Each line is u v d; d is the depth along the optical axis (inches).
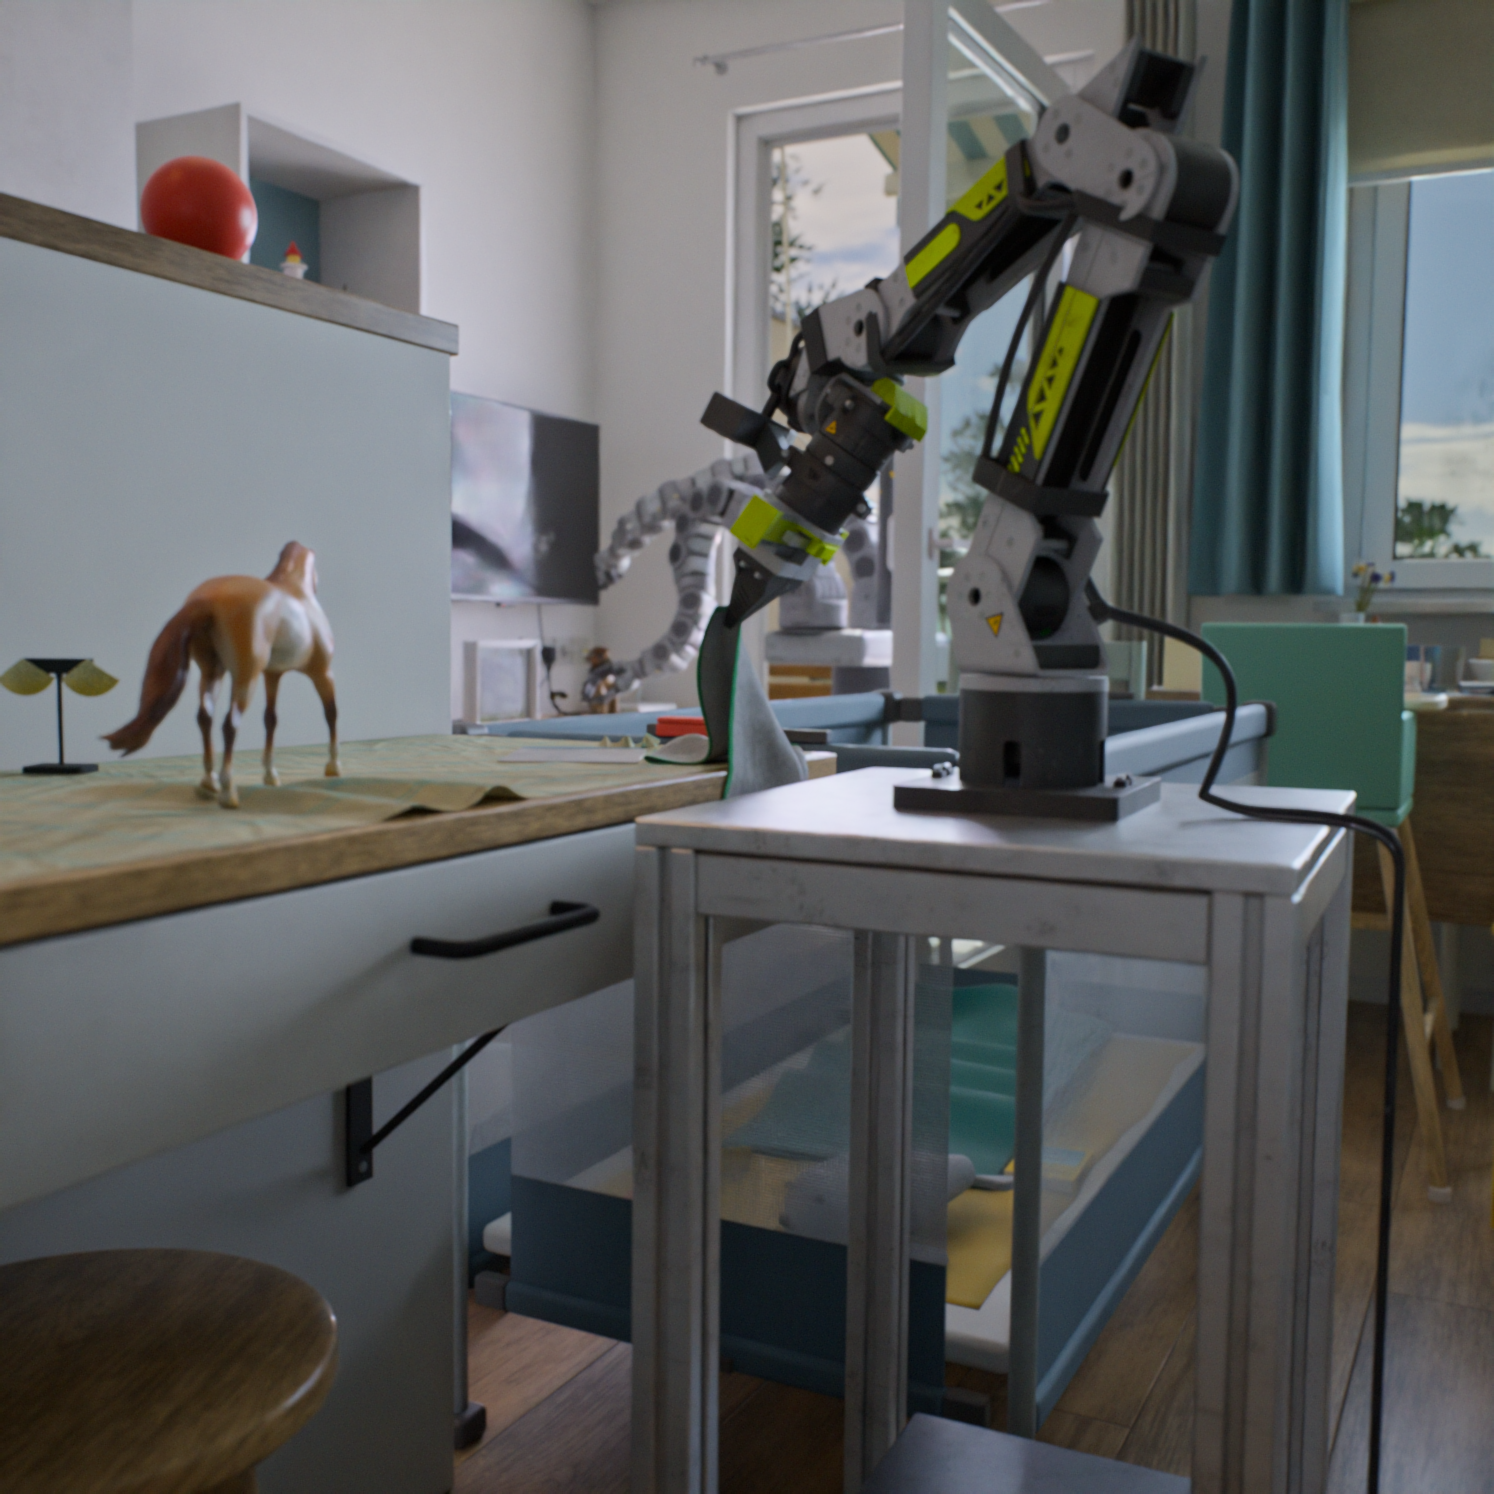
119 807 32.79
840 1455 63.16
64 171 99.31
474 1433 63.75
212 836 28.40
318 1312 36.26
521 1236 61.99
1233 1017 29.76
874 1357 48.89
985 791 36.80
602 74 175.59
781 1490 60.53
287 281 49.60
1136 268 34.22
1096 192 34.88
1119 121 36.61
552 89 168.84
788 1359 56.24
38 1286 37.40
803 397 44.73
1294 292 134.96
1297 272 135.53
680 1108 35.27
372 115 143.53
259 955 27.66
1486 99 132.87
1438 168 134.63
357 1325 55.00
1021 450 37.19
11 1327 35.20
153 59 121.03
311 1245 52.70
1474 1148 102.14
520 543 159.53
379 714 54.59
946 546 125.67
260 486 49.06
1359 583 142.08
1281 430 134.10
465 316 157.11
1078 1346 57.56
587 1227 60.45
